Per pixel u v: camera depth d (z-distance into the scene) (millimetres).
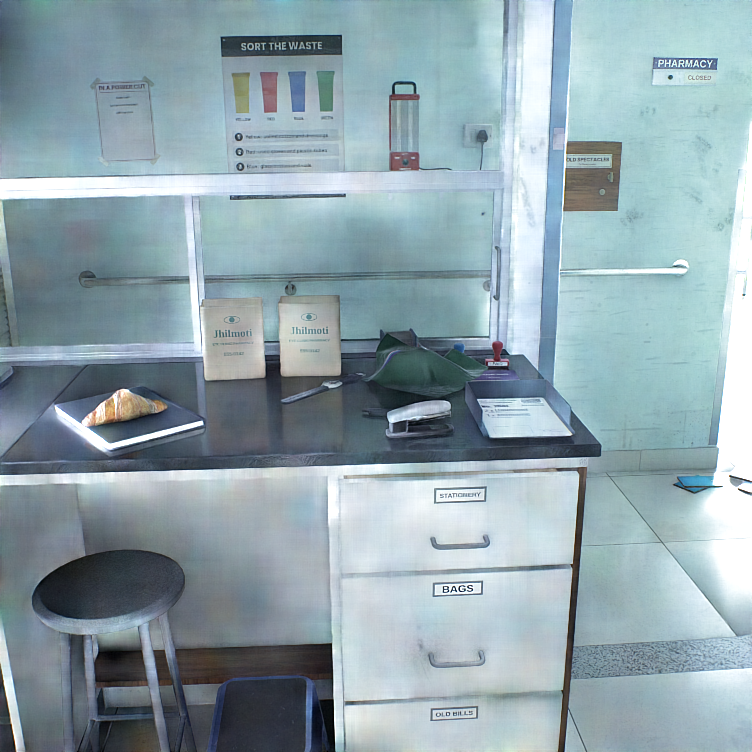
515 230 1950
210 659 2131
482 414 1505
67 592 1651
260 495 2063
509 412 1579
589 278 3431
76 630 1548
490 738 1653
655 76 3206
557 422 1525
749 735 2086
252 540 2097
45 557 1783
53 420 1604
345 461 1444
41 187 1893
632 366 3554
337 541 1526
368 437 1508
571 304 3458
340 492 1478
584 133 3261
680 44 3185
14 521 1612
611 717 2164
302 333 1841
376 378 1790
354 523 1497
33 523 1717
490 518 1511
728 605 2658
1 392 1774
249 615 2159
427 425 1541
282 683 1972
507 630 1582
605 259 3412
